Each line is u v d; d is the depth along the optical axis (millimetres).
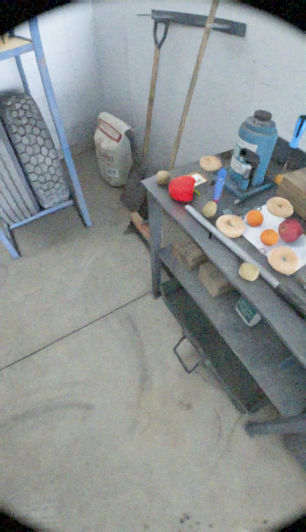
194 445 1099
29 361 1331
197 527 901
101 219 1959
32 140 1426
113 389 1250
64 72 1941
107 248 1787
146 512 943
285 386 838
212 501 962
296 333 560
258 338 943
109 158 1978
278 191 816
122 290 1584
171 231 1874
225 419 1160
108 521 919
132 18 1331
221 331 962
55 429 1139
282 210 761
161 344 1381
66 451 1084
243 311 956
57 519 911
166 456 1075
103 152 1983
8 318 1480
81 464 1054
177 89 1346
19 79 1796
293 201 778
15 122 1379
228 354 1265
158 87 1487
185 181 777
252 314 903
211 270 1018
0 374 1287
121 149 1904
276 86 850
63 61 1869
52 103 1172
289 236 676
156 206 966
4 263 1725
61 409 1193
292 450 1031
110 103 2221
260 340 938
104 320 1469
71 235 1866
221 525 900
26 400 1214
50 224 1939
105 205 2054
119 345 1382
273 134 699
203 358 1150
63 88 2036
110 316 1483
